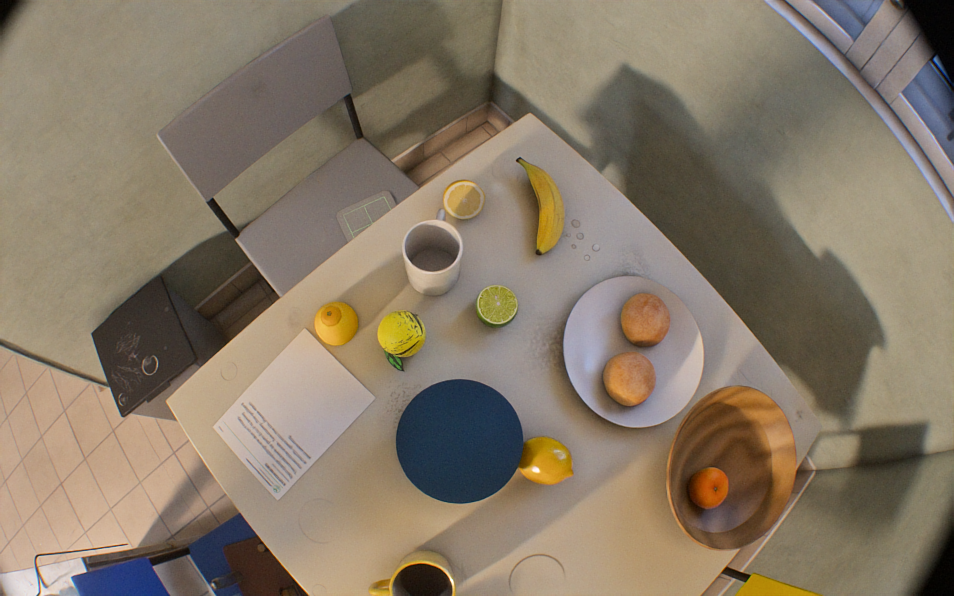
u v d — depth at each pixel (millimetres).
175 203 993
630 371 658
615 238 777
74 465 1282
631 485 661
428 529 636
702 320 741
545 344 721
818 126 689
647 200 1315
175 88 749
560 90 1297
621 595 609
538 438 633
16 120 492
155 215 968
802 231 887
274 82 834
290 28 836
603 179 811
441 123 1554
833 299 901
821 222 821
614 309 735
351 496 646
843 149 666
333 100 979
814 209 820
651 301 692
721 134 931
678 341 721
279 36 835
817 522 1040
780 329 1132
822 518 1032
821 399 1107
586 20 1017
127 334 1021
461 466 595
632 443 680
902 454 856
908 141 530
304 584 602
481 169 806
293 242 1068
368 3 915
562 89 1286
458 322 726
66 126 601
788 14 593
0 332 746
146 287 1059
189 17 642
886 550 670
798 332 1072
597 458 673
